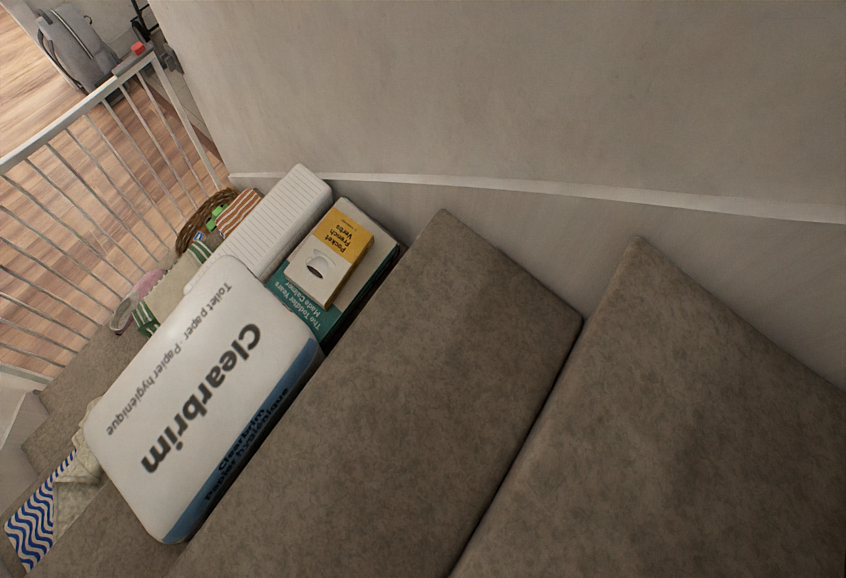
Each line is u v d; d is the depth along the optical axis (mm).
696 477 316
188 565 430
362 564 444
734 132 302
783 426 335
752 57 262
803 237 296
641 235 418
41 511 755
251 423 503
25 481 906
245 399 505
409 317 568
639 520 303
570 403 341
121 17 2059
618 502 309
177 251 1362
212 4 752
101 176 1800
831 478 318
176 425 483
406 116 595
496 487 486
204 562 433
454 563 452
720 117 303
